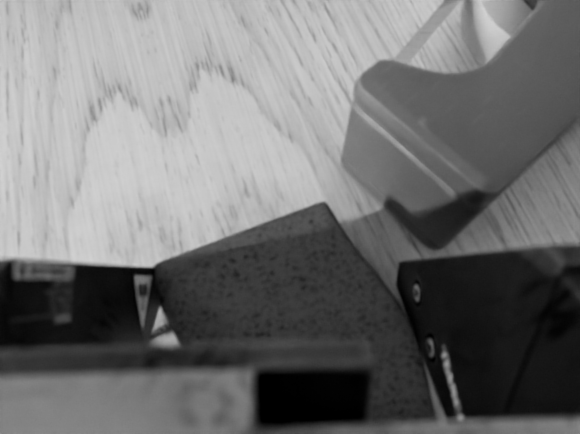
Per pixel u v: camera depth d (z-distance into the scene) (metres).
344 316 0.140
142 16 0.223
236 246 0.149
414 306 0.143
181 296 0.144
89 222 0.186
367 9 0.221
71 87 0.209
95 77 0.211
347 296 0.143
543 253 0.072
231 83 0.208
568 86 0.134
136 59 0.214
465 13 0.185
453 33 0.214
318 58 0.211
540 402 0.075
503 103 0.132
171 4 0.225
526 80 0.135
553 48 0.139
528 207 0.183
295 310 0.141
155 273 0.147
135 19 0.223
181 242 0.182
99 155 0.197
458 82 0.135
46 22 0.224
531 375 0.077
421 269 0.135
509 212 0.182
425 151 0.131
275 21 0.220
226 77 0.209
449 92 0.134
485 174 0.125
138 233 0.183
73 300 0.092
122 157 0.196
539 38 0.140
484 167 0.125
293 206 0.186
